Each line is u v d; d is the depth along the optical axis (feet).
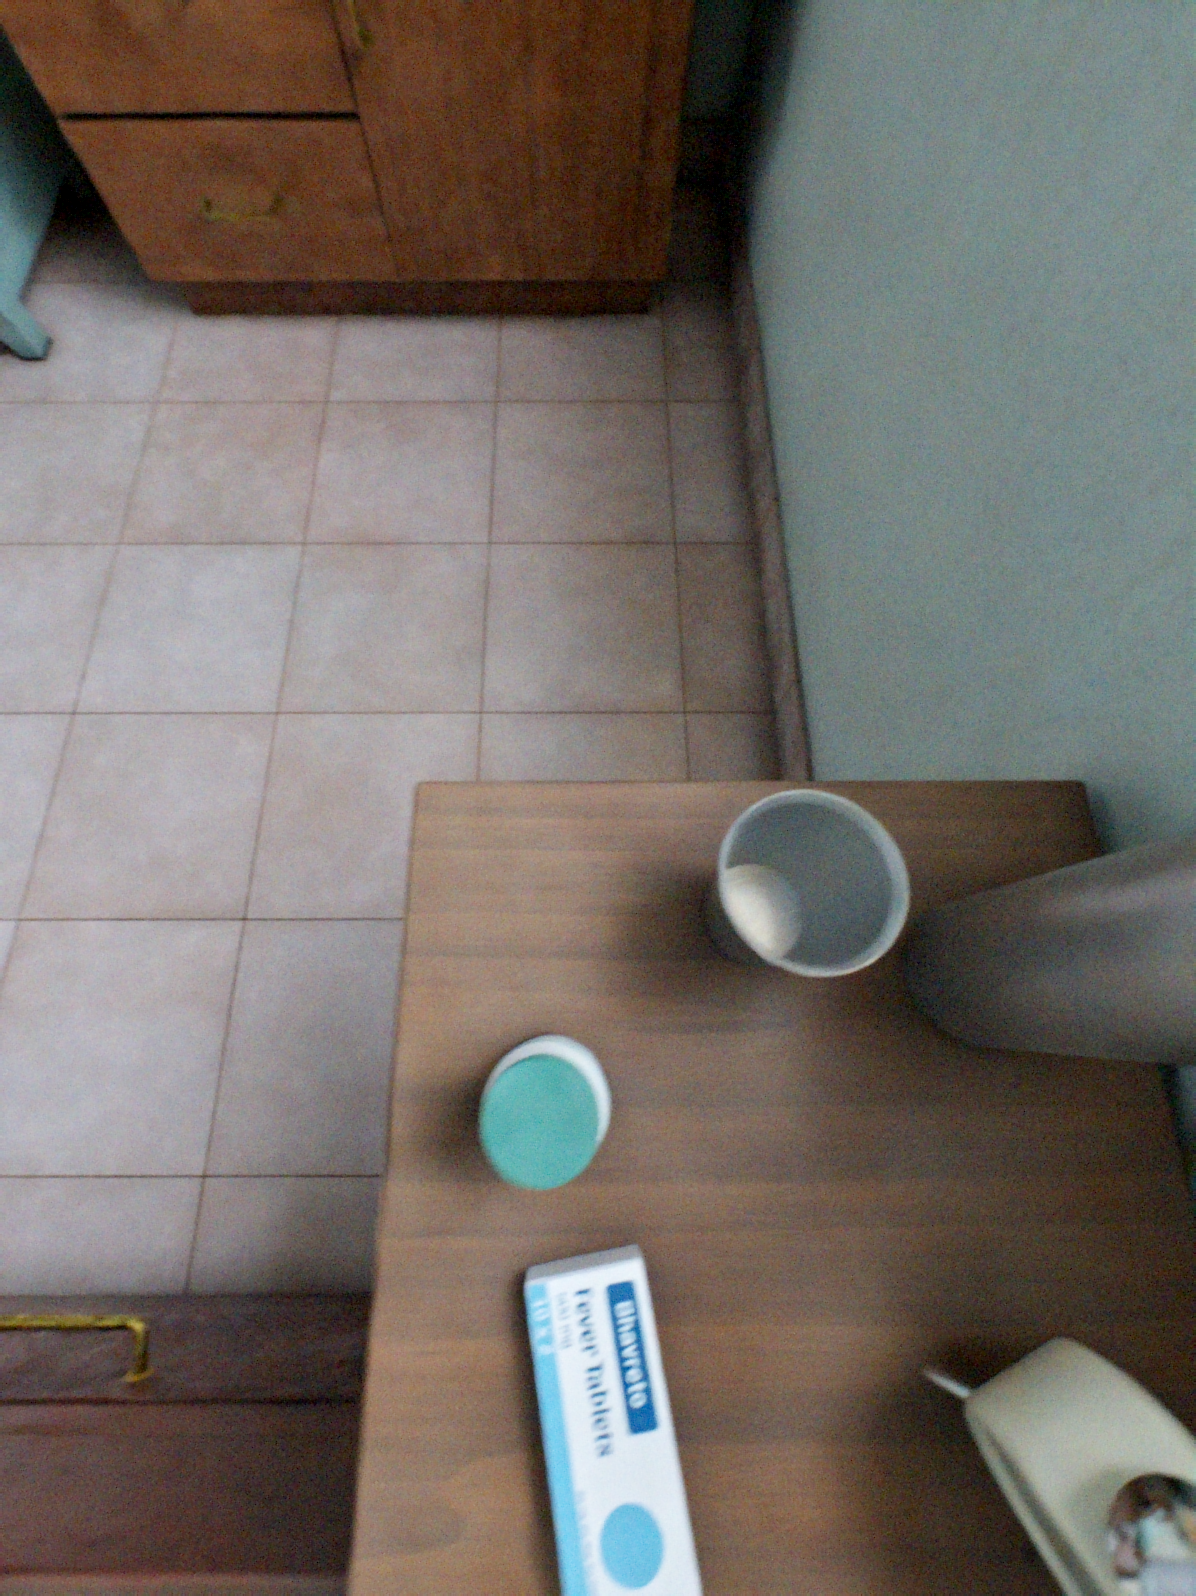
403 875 2.989
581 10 2.729
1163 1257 0.982
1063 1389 0.741
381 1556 0.875
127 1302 2.306
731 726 3.220
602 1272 0.921
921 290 1.912
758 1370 0.939
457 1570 0.871
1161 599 1.127
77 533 3.590
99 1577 1.179
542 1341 0.896
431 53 2.851
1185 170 1.081
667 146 3.165
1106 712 1.244
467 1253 0.984
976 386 1.649
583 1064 0.861
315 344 4.033
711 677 3.306
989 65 1.595
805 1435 0.915
